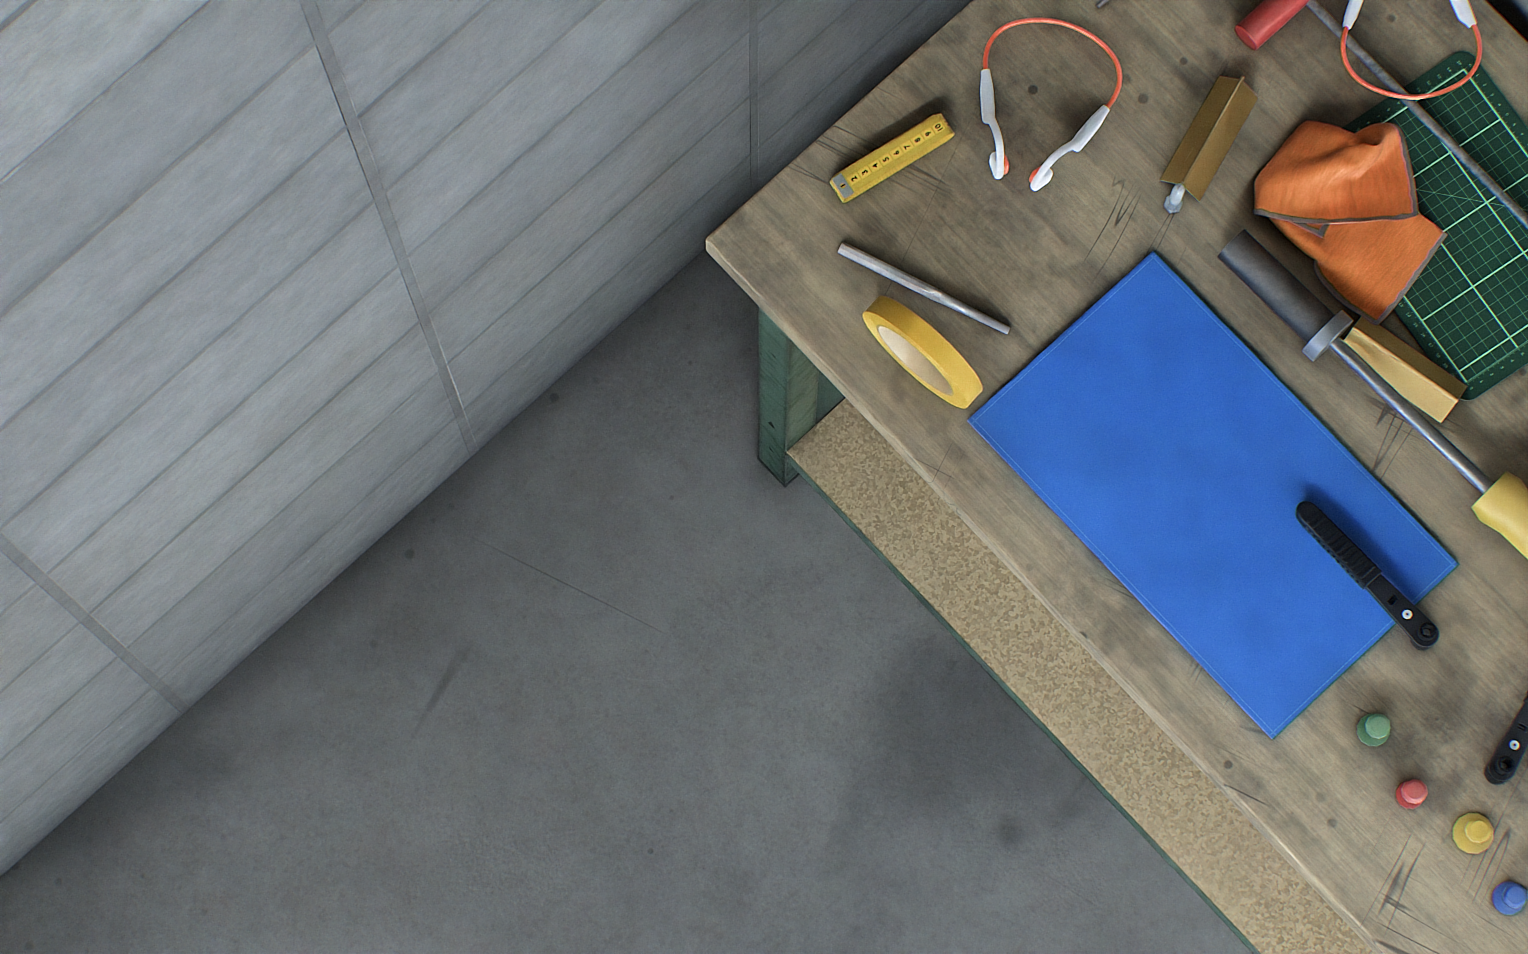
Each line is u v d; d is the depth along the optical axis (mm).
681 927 3854
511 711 3896
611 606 3917
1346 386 3061
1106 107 3088
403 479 3797
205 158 2593
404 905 3858
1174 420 3052
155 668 3649
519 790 3880
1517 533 3002
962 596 3737
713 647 3909
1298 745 3006
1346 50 3115
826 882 3863
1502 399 3059
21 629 3187
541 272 3546
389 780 3882
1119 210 3089
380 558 3926
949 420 3055
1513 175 3091
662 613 3915
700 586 3921
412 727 3893
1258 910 3680
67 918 3855
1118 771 3705
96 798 3878
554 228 3452
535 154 3207
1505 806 2997
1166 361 3061
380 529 3898
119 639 3458
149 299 2745
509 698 3898
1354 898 2983
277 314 3015
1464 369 3061
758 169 3881
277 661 3905
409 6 2659
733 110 3603
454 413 3735
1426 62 3113
